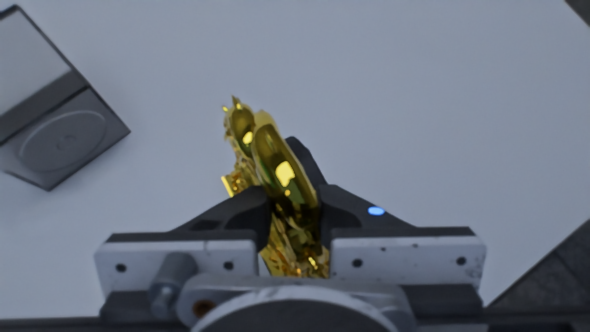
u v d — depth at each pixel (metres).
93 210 0.295
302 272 0.199
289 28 0.356
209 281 0.088
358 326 0.074
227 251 0.104
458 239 0.107
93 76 0.325
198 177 0.309
